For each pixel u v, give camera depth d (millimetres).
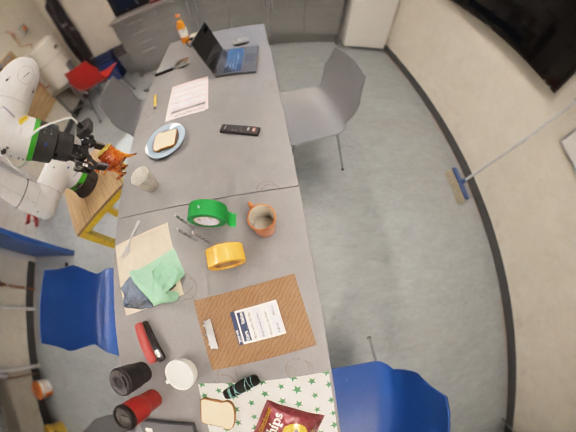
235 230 679
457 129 1531
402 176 1572
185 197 716
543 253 859
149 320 587
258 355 562
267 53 996
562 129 570
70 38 1280
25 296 1122
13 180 361
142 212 701
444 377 1103
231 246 559
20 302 1042
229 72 915
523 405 768
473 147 1402
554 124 616
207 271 640
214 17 1625
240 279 633
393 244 1407
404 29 1668
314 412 507
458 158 1620
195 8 1457
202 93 888
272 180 732
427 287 1311
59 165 543
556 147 650
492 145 1192
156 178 744
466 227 1443
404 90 1924
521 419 727
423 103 1871
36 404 770
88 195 738
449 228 1441
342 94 1081
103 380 1069
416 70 1795
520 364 935
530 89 696
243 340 574
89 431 434
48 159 296
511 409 872
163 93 910
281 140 786
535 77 619
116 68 1956
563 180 650
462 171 1606
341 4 1636
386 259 1376
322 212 1477
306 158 1611
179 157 770
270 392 529
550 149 699
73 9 986
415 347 1189
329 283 1334
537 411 613
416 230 1437
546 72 502
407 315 1259
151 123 840
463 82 1262
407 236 1424
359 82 896
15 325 908
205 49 823
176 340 572
